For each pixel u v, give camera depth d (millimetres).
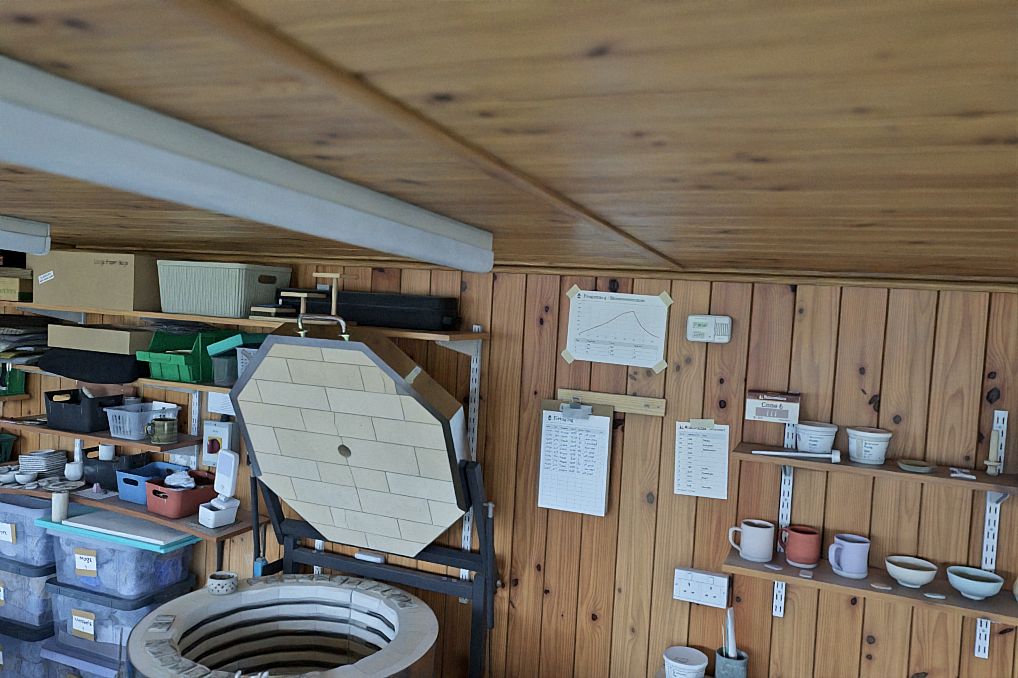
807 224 1406
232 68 764
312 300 2647
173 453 2948
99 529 2768
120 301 2782
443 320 2482
